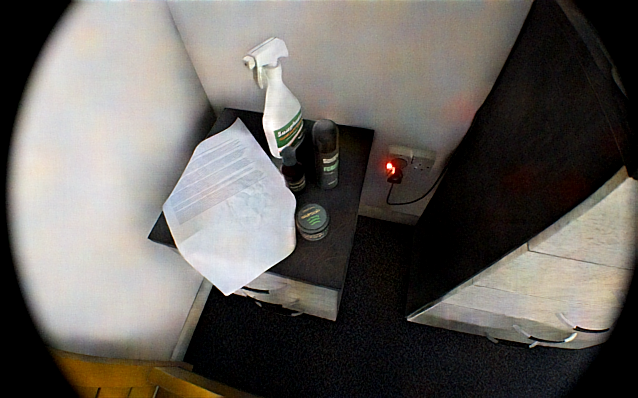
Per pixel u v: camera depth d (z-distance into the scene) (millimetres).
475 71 594
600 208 249
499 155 506
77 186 506
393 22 554
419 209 1142
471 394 893
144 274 745
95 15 450
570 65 312
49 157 435
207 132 924
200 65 774
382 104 743
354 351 992
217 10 617
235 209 607
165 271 837
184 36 698
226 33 667
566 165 305
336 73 696
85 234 541
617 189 220
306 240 566
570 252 334
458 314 748
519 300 538
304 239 567
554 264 372
